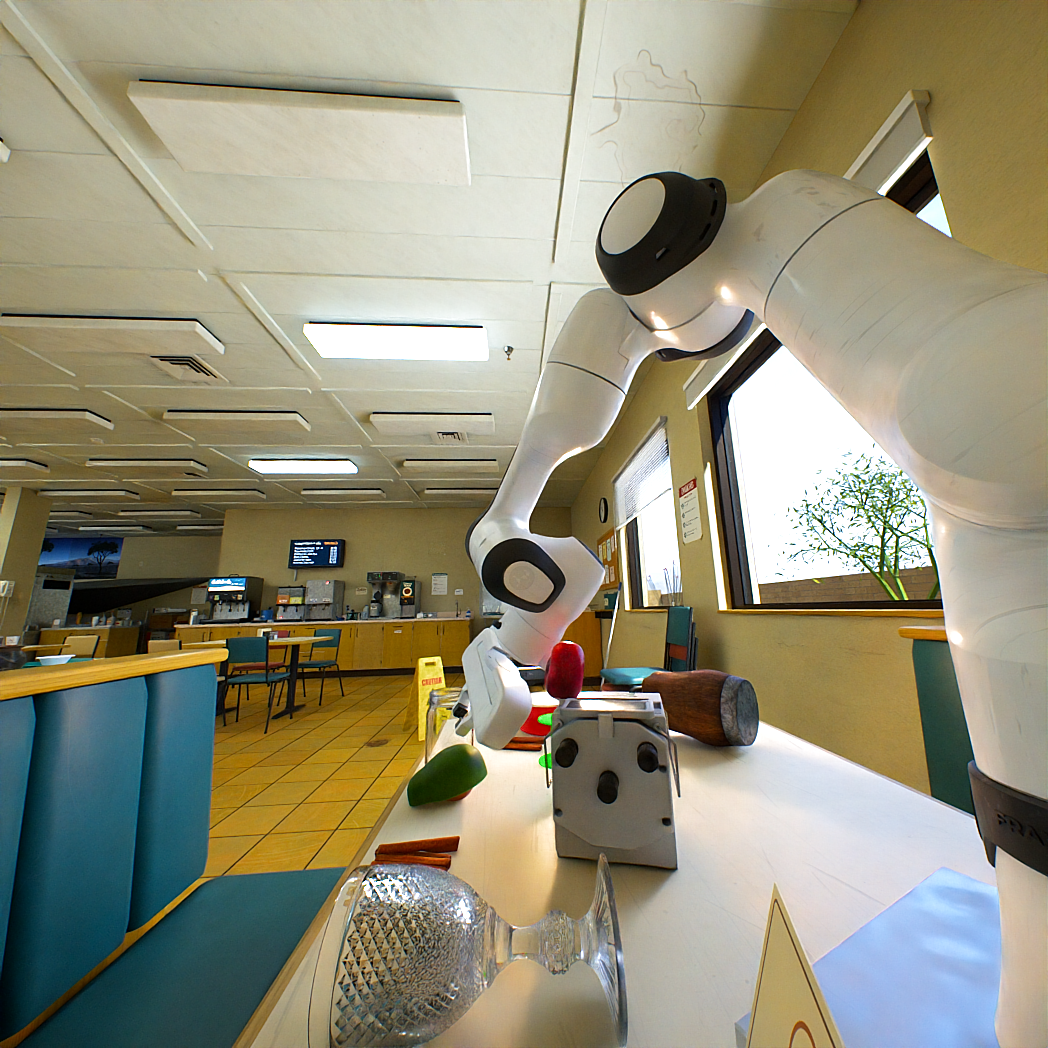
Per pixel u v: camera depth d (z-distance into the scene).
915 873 0.384
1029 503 0.193
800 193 0.324
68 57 1.470
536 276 2.492
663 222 0.353
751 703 0.737
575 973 0.288
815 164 1.593
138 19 1.382
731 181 1.963
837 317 0.290
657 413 3.323
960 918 0.311
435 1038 0.247
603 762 0.410
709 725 0.706
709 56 1.513
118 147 1.736
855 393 0.275
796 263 0.316
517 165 1.866
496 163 1.856
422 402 3.955
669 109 1.671
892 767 1.296
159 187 1.901
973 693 0.237
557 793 0.414
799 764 0.650
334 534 7.721
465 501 7.519
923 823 0.469
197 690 0.896
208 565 9.981
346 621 6.693
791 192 0.329
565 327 0.491
